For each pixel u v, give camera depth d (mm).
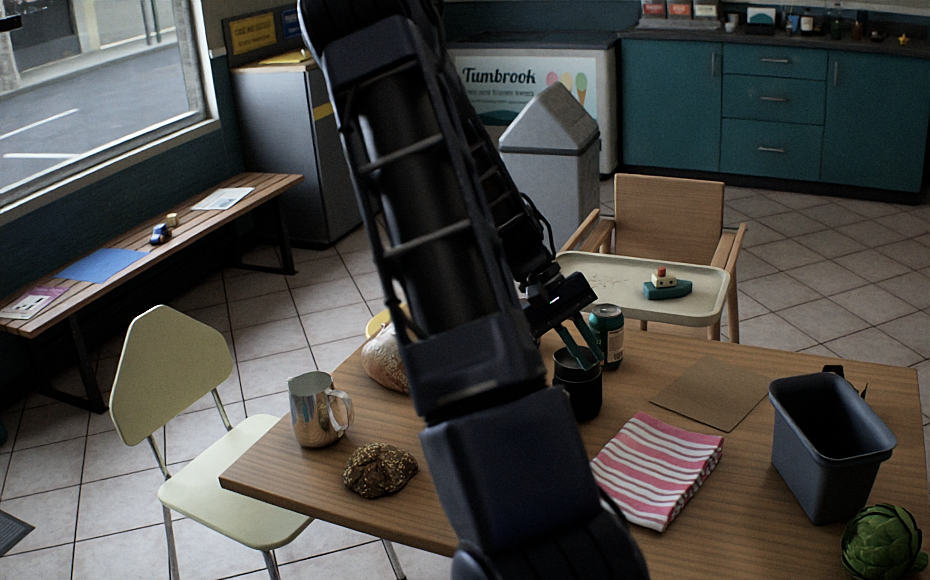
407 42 657
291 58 3858
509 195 1053
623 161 4753
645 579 556
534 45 4532
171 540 1752
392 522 1143
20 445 2656
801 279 3400
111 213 3312
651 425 1274
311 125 3806
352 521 1157
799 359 1447
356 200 4238
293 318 3439
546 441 577
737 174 4542
